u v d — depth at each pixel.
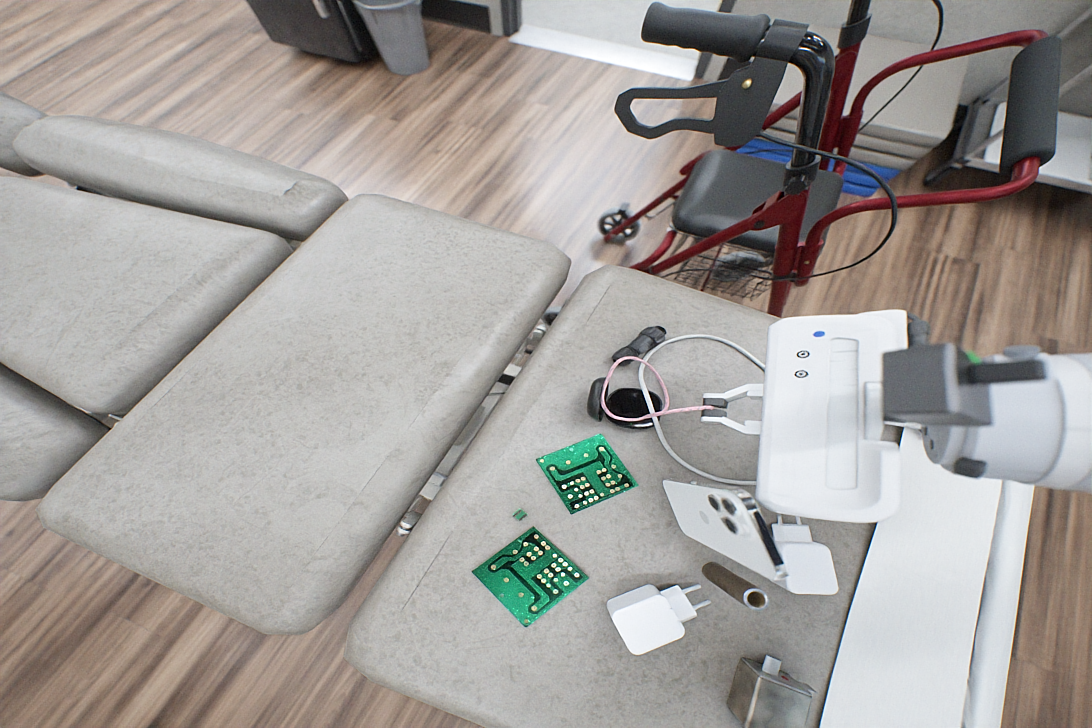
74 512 0.355
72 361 0.410
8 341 0.420
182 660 0.820
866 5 0.506
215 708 0.790
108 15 1.690
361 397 0.391
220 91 1.498
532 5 1.695
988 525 0.341
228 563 0.338
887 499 0.202
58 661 0.821
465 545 0.342
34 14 1.697
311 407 0.387
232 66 1.554
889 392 0.156
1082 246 1.199
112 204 0.493
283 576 0.334
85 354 0.413
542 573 0.329
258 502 0.354
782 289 0.650
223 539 0.344
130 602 0.861
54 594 0.868
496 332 0.423
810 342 0.258
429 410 0.389
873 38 1.191
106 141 0.524
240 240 0.470
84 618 0.850
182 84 1.515
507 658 0.310
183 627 0.842
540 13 1.673
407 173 1.332
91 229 0.474
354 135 1.403
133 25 1.662
